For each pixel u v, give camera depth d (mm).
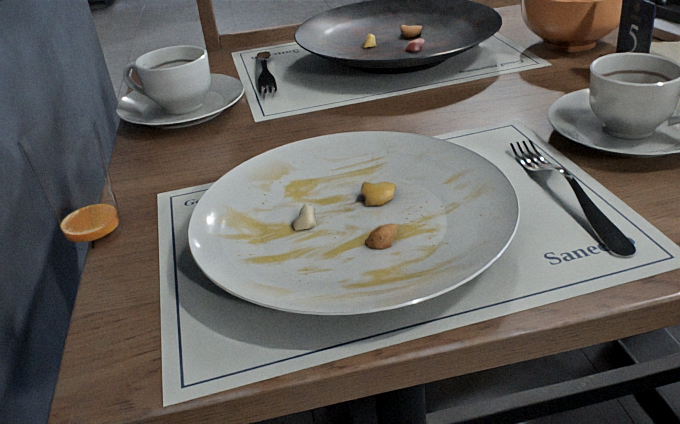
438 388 1318
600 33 785
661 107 563
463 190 531
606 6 759
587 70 766
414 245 481
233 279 445
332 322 430
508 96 722
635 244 472
